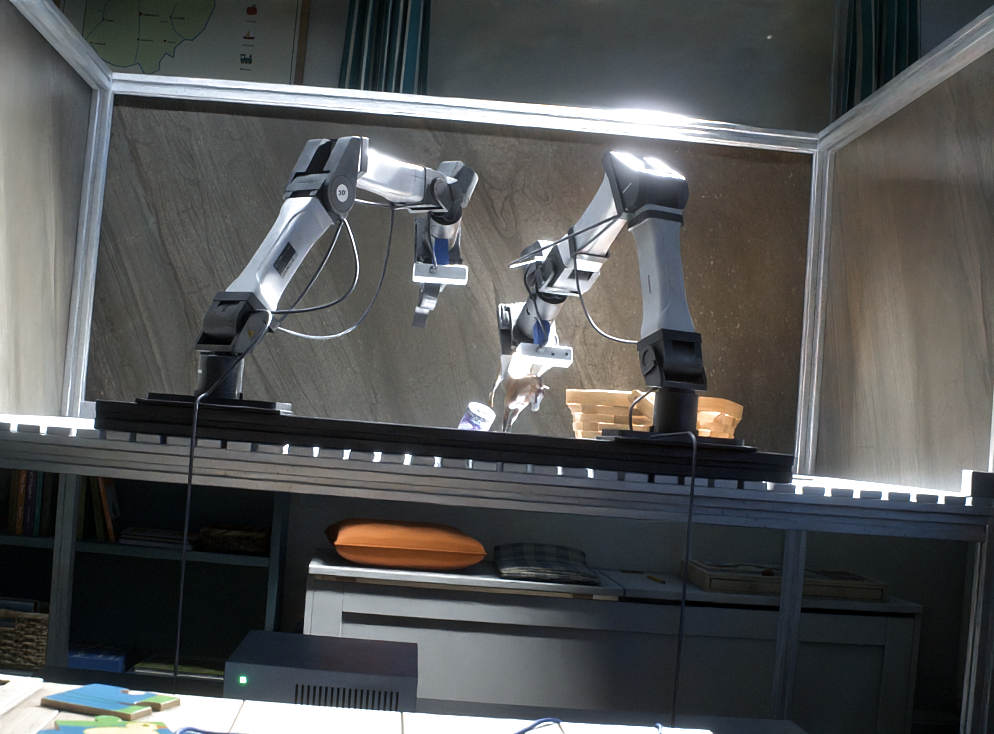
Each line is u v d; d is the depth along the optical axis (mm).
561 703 3324
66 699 1074
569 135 3017
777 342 3017
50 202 2692
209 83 2950
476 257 2998
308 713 1141
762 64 3852
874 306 2657
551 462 1900
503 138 3011
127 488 3707
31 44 2458
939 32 3928
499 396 2988
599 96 3817
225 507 3722
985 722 1910
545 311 2331
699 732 1183
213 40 3776
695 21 3846
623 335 3004
